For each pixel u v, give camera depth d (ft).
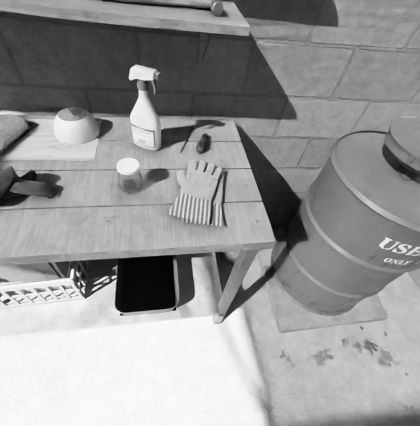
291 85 3.467
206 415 3.925
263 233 2.488
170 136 3.268
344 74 3.448
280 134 4.080
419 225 2.839
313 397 4.228
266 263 5.501
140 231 2.345
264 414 4.015
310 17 2.880
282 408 4.088
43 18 2.582
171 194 2.664
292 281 4.769
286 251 4.778
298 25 2.923
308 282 4.433
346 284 3.973
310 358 4.586
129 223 2.385
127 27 2.720
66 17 1.975
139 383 4.076
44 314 3.997
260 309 5.036
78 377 4.038
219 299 4.463
